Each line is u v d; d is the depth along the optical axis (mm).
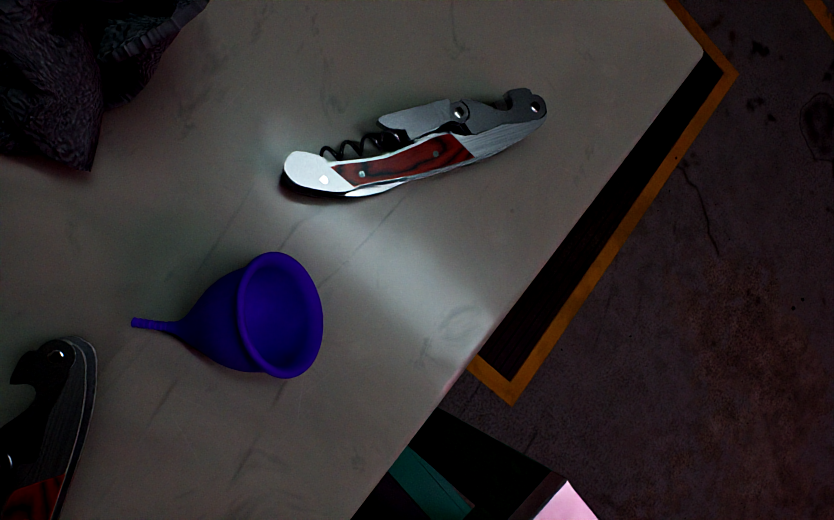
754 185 1614
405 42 244
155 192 209
